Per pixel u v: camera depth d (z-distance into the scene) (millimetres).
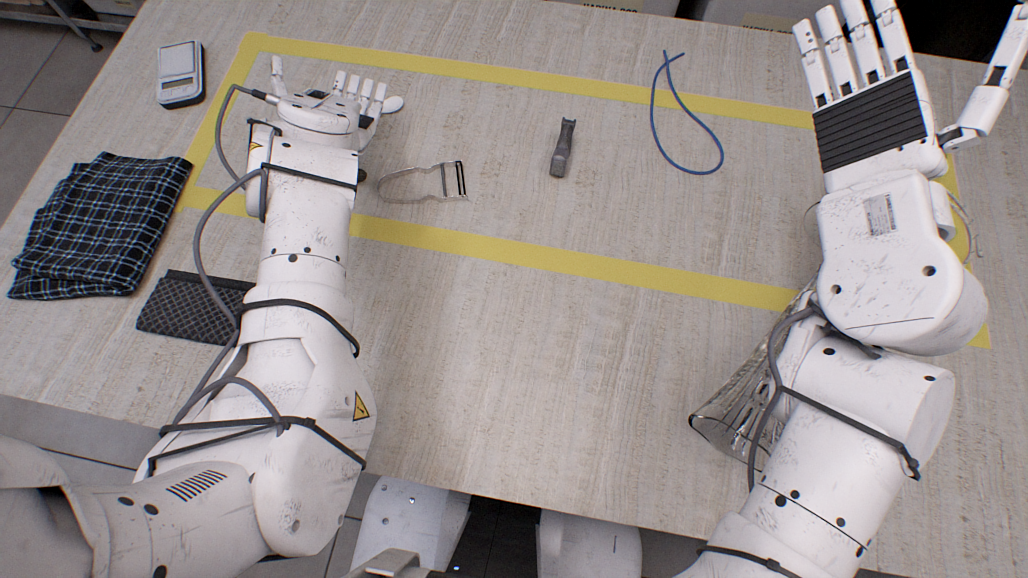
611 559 907
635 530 928
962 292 308
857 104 407
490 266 761
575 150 840
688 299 740
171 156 838
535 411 680
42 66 1863
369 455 659
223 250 772
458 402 684
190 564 269
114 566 231
